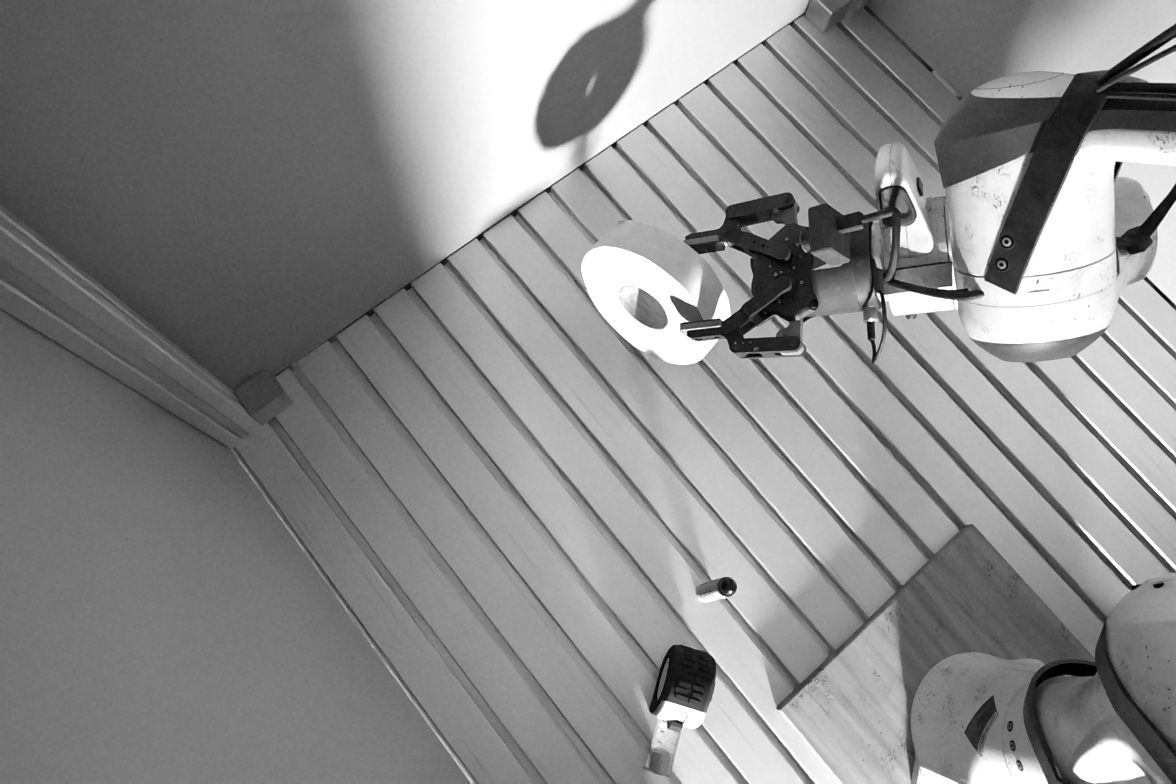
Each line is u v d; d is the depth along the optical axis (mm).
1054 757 611
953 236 540
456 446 882
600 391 911
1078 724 580
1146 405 951
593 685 822
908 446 917
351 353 904
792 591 862
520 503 881
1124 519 916
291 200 667
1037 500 908
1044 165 469
